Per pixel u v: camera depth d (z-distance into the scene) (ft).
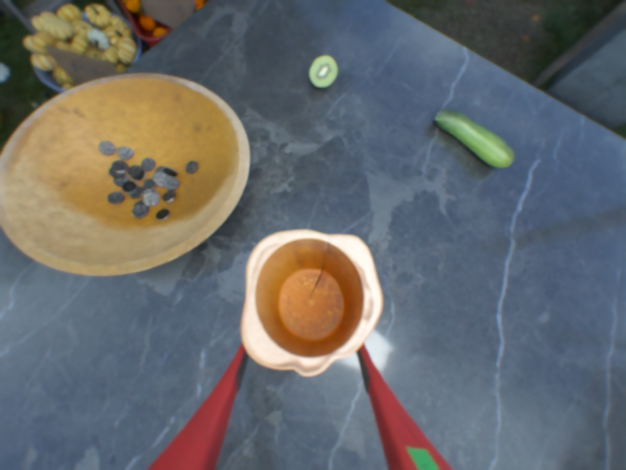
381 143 1.669
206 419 0.321
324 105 1.729
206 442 0.293
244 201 1.532
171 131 1.487
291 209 1.530
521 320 1.412
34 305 1.342
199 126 1.438
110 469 1.175
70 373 1.268
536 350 1.375
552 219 1.574
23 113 4.984
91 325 1.328
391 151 1.656
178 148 1.502
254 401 1.266
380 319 1.387
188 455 0.277
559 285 1.470
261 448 1.217
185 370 1.290
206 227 1.167
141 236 1.309
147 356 1.300
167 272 1.410
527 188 1.623
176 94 1.396
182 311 1.361
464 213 1.563
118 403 1.243
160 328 1.336
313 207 1.538
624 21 4.482
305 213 1.527
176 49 1.805
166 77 1.373
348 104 1.738
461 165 1.648
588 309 1.441
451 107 1.762
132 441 1.206
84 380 1.263
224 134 1.362
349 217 1.530
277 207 1.530
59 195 1.319
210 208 1.288
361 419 1.262
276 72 1.785
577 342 1.393
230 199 1.207
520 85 1.833
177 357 1.304
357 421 1.260
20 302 1.344
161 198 1.468
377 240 1.500
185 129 1.470
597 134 1.748
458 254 1.496
